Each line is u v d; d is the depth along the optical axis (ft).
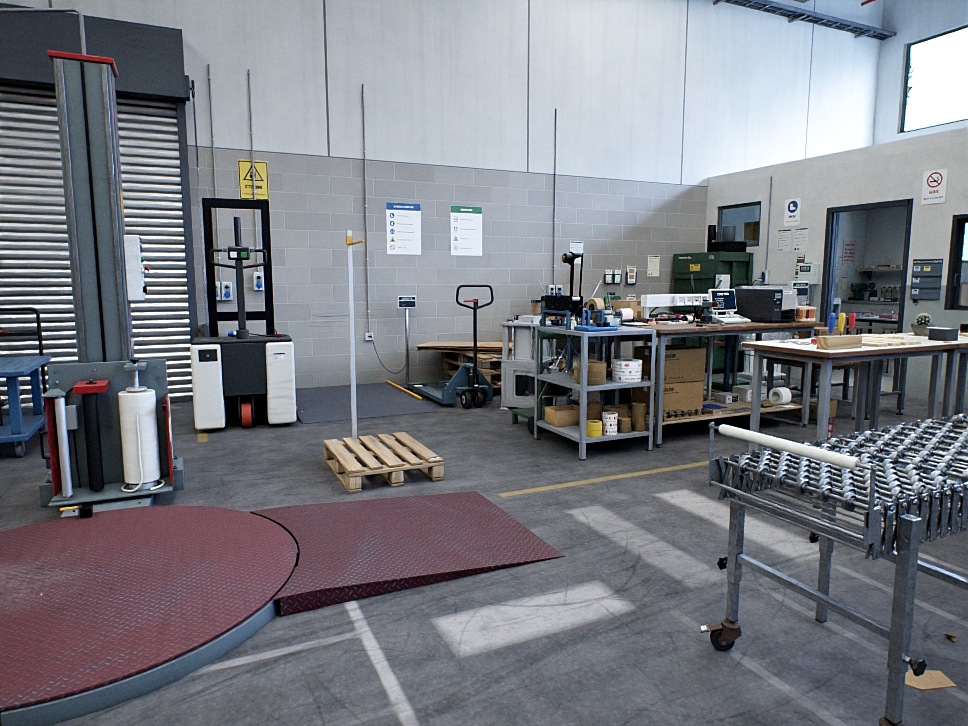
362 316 24.395
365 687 6.528
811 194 25.691
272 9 21.854
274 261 22.824
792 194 26.491
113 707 6.224
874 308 33.704
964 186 20.650
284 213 22.780
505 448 15.745
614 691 6.464
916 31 32.916
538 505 11.778
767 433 17.268
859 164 23.806
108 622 7.286
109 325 11.828
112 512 10.723
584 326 15.036
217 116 21.524
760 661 6.970
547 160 26.955
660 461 14.618
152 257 21.006
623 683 6.592
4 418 16.573
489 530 10.472
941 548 9.893
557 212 27.446
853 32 33.394
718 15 29.845
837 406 20.927
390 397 21.736
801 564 9.340
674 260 29.962
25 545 9.394
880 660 6.988
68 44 18.780
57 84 11.080
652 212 29.555
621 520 11.045
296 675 6.726
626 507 11.673
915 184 22.027
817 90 33.074
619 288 29.266
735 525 6.935
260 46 21.830
